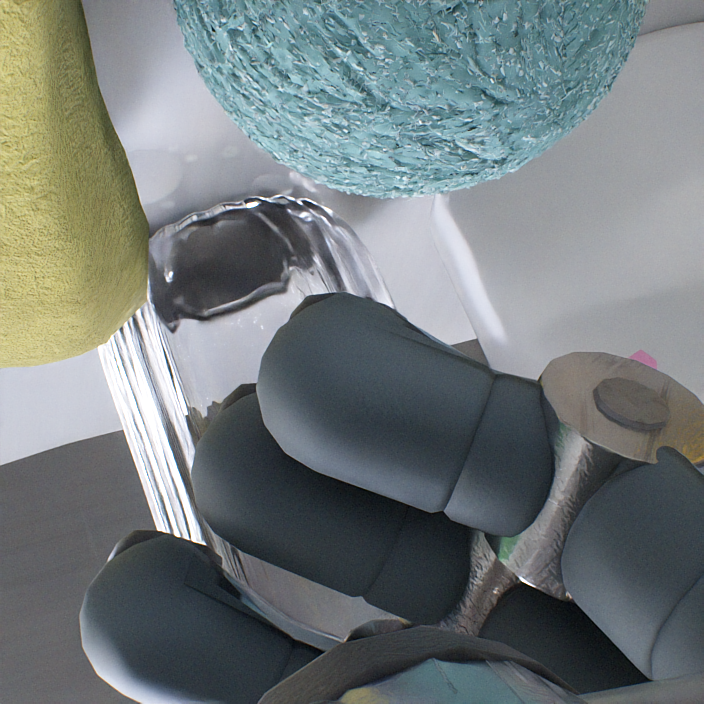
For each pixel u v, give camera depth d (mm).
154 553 158
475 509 139
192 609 155
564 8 220
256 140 241
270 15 219
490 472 137
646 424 137
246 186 354
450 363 139
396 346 139
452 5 213
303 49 219
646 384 143
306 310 143
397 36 215
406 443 137
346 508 151
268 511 151
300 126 228
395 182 236
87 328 288
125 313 303
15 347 282
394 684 80
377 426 137
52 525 938
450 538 152
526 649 148
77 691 900
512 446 136
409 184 237
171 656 154
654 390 143
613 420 137
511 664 83
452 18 214
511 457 137
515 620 149
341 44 216
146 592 155
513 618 149
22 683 896
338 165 234
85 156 257
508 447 137
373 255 404
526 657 85
